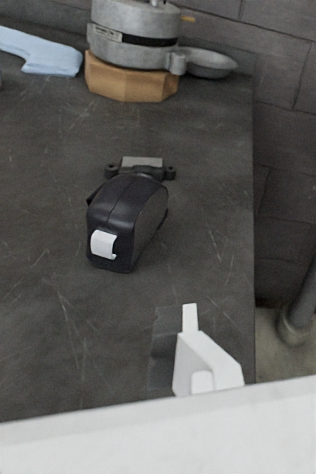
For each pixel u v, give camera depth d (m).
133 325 0.189
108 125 0.387
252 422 0.061
